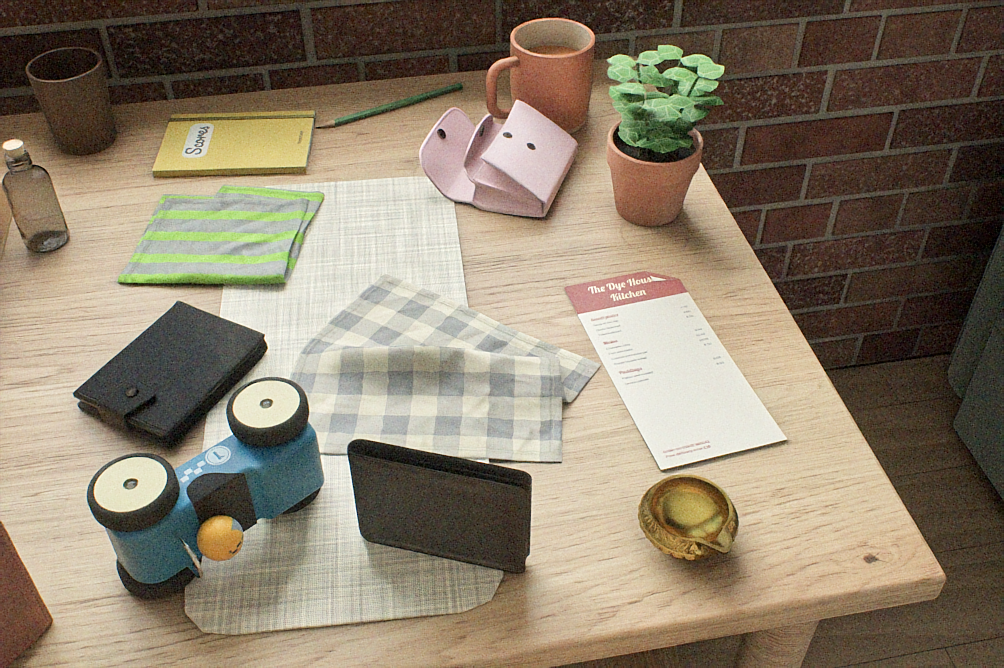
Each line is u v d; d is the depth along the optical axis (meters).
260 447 0.661
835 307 1.767
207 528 0.630
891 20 1.401
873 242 1.674
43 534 0.697
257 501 0.668
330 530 0.697
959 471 1.694
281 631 0.643
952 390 1.830
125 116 1.091
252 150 1.028
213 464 0.650
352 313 0.856
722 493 0.685
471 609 0.655
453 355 0.793
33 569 0.677
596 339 0.838
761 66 1.412
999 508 1.639
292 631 0.643
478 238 0.937
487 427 0.764
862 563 0.680
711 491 0.700
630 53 1.366
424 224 0.948
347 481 0.728
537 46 1.069
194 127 1.060
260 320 0.852
